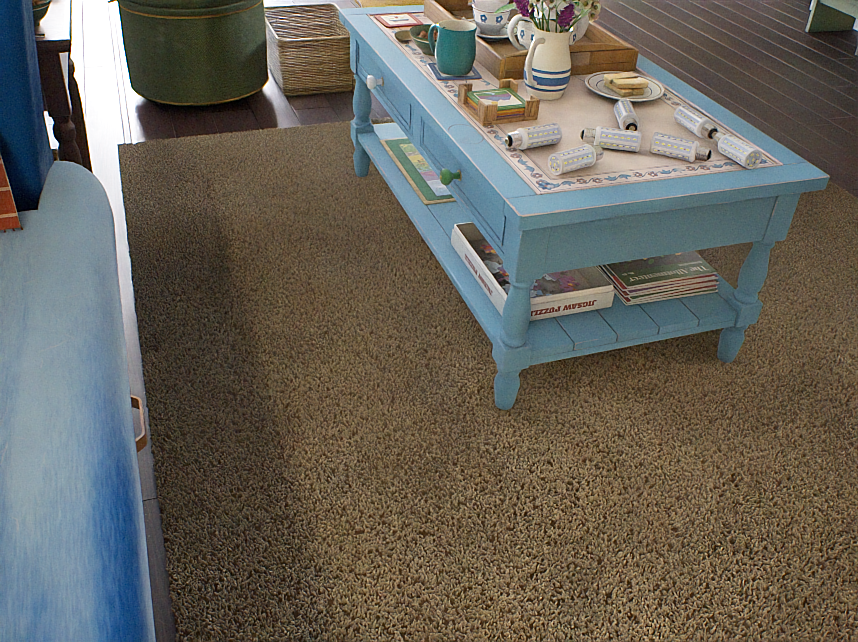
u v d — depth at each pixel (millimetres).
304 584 1228
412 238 2050
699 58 3335
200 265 1895
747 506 1395
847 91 3124
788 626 1208
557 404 1584
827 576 1278
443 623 1192
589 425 1539
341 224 2089
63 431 876
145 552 857
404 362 1667
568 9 1502
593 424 1539
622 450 1490
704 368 1688
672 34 3580
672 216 1409
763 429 1551
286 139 2470
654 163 1441
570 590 1241
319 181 2269
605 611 1220
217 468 1396
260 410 1521
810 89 3116
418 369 1643
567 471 1443
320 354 1674
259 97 2768
